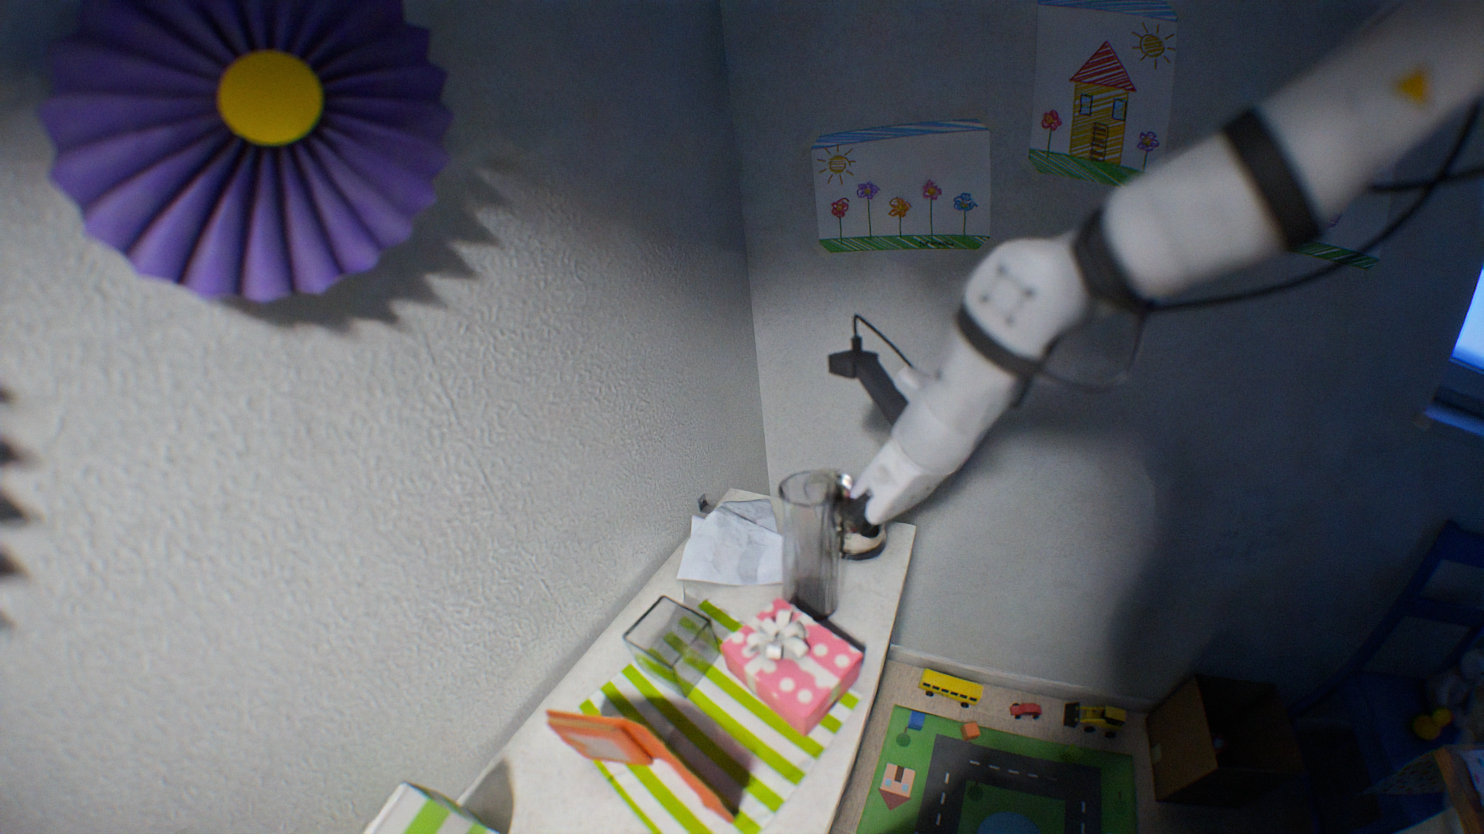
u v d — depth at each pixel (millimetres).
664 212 511
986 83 412
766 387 883
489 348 335
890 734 979
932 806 788
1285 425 404
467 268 295
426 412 290
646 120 432
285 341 177
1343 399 321
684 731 394
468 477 337
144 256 74
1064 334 215
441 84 199
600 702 426
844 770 344
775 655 395
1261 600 540
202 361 128
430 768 297
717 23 485
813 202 629
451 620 329
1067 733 863
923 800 806
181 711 106
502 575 384
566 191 365
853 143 545
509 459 377
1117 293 176
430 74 185
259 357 162
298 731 185
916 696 1070
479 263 304
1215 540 559
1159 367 497
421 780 285
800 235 672
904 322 677
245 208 122
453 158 250
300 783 176
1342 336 290
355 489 241
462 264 290
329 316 202
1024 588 845
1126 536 662
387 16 139
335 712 218
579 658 503
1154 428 545
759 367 864
